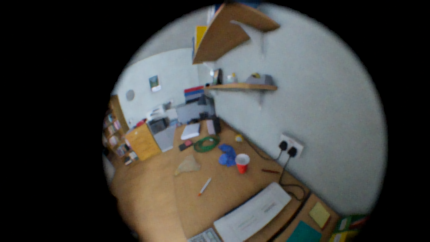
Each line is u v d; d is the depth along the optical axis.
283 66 0.304
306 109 0.325
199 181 0.476
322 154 0.325
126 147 0.947
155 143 1.463
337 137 0.242
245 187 0.464
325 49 0.115
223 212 0.349
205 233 0.246
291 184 0.458
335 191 0.281
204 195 0.411
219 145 0.753
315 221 0.262
